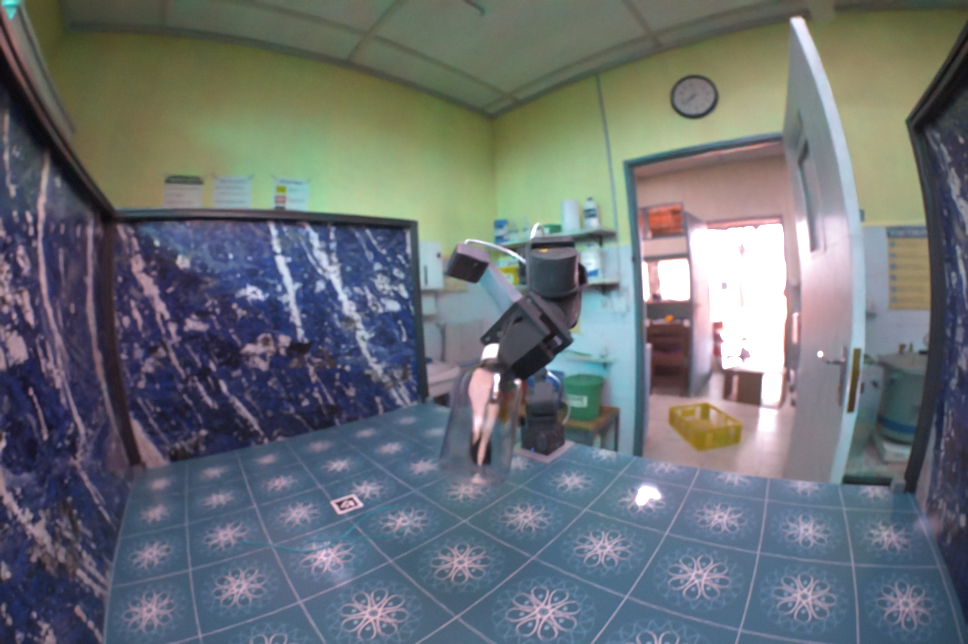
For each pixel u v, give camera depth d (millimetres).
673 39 1614
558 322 354
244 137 1381
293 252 1063
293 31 1329
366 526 595
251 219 942
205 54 1109
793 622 242
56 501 181
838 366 716
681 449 2293
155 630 198
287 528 549
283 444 972
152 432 674
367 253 1285
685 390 3687
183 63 1029
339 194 1834
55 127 192
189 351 793
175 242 753
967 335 245
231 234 894
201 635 233
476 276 428
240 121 1349
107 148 829
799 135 933
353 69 1794
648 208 4536
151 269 697
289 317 1056
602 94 2063
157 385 705
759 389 2825
